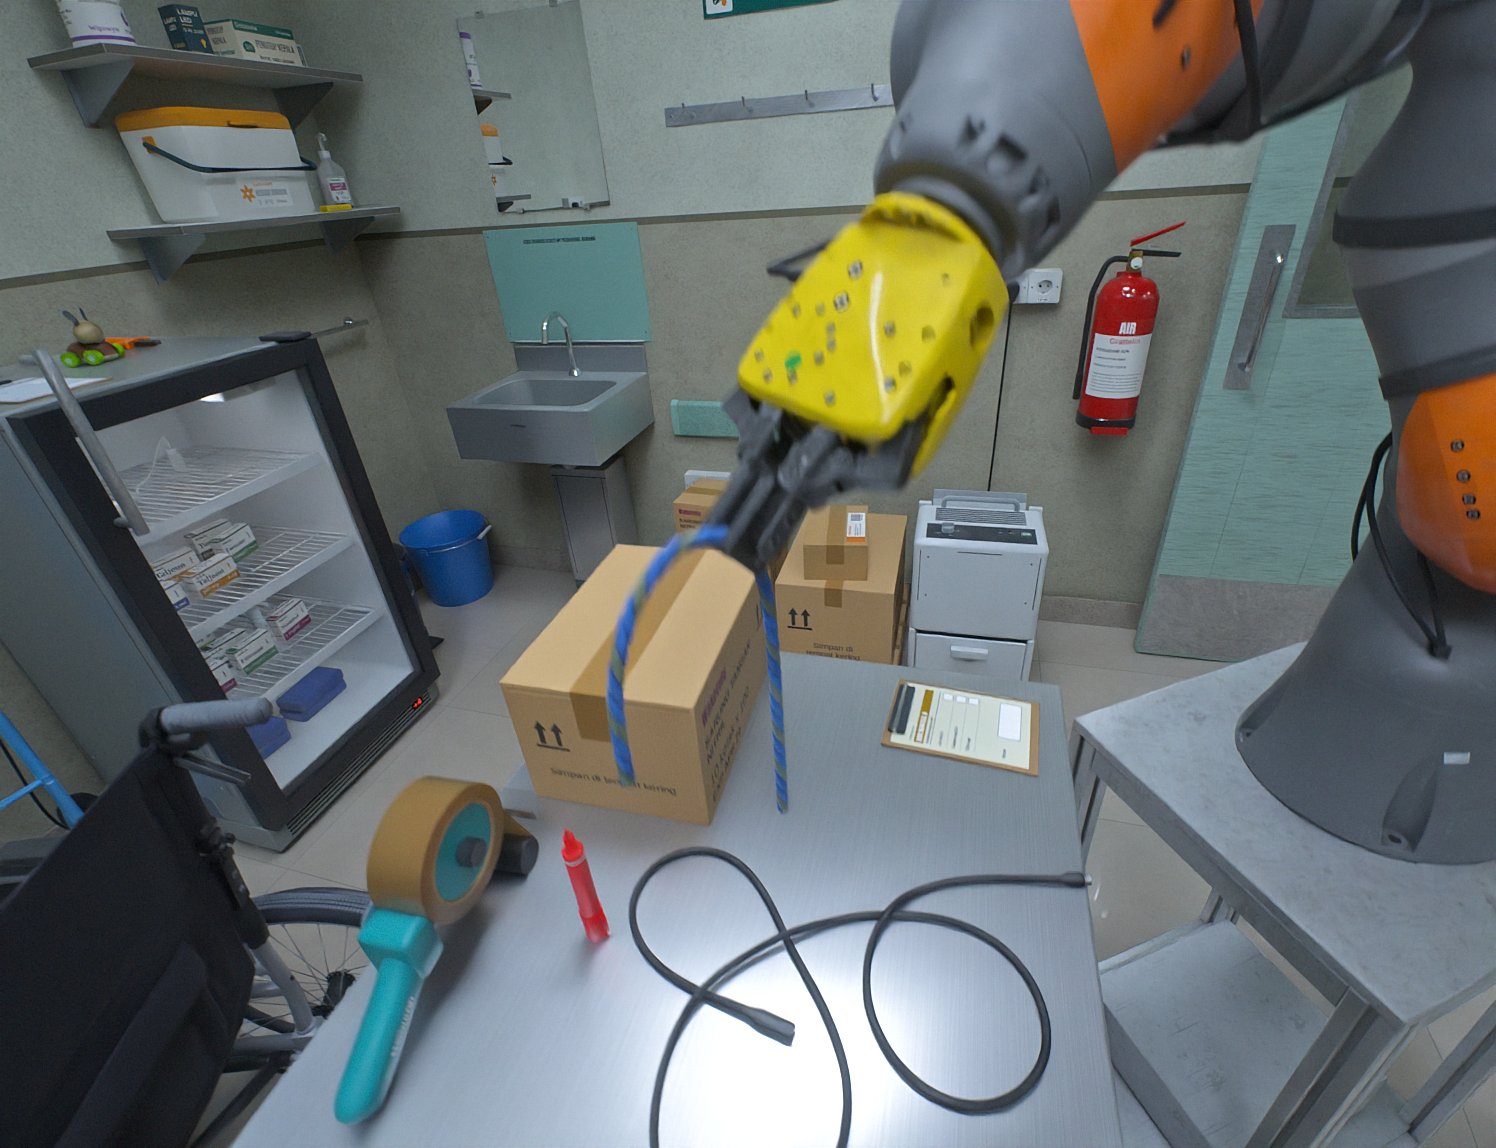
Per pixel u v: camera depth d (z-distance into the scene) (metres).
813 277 0.332
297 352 1.584
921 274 0.297
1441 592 0.639
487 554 2.727
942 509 1.949
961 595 1.851
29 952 0.617
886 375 0.288
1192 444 1.826
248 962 0.945
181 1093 0.793
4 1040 0.590
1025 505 1.981
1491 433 0.506
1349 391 1.669
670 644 0.699
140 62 1.596
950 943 0.571
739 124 1.888
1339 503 1.796
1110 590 2.244
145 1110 0.736
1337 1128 0.655
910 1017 0.523
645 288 2.185
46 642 1.489
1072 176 0.296
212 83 1.924
